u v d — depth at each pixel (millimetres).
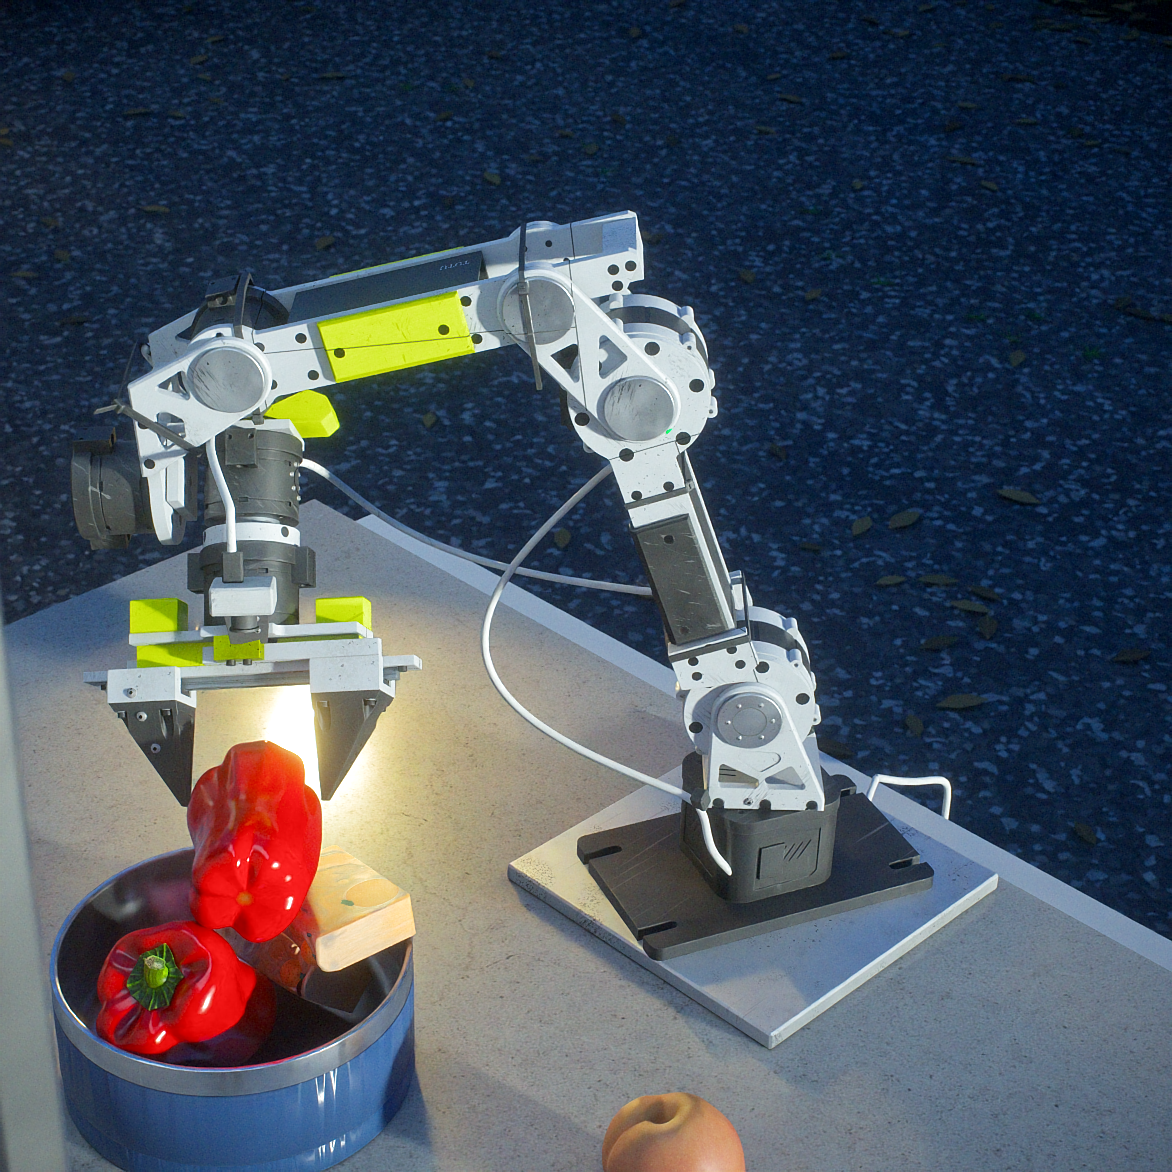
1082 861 3043
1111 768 3233
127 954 1289
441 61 5934
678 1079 1378
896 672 3436
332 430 1411
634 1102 1264
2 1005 433
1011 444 4106
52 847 1560
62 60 5860
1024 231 5005
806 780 1454
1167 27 6357
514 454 4022
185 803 1366
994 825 3108
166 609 1361
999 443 4108
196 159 5260
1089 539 3809
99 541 1404
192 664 1365
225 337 1307
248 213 4978
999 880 1555
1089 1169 1322
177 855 1409
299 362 1317
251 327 1315
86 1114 1303
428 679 1754
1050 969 1476
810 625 3547
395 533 1957
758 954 1461
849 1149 1331
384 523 1971
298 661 1357
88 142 5339
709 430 4123
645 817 1585
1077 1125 1353
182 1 6336
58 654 1771
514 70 5885
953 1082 1382
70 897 1514
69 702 1714
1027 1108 1365
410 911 1334
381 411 4155
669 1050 1400
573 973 1460
